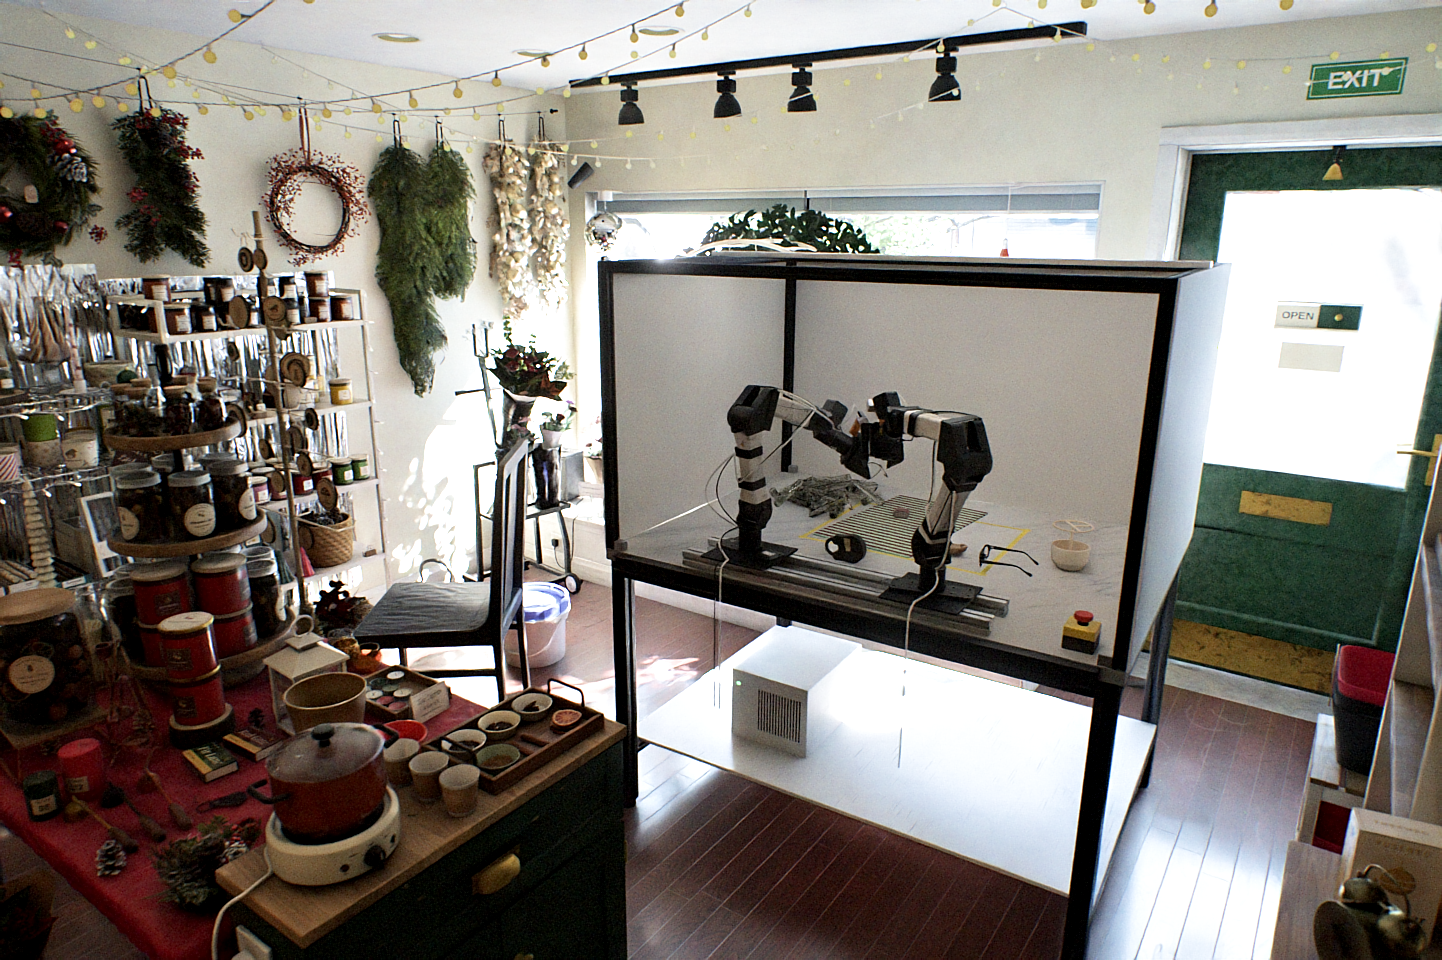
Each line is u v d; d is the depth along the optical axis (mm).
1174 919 2452
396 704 2011
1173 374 1846
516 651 3805
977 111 3689
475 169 4485
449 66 4022
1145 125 3360
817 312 3351
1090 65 3422
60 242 3128
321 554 3726
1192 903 2511
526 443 3349
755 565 2431
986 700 3106
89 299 3216
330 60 3803
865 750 2804
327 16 3071
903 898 2523
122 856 1553
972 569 2542
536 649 3798
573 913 1713
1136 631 1960
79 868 1529
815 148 4124
